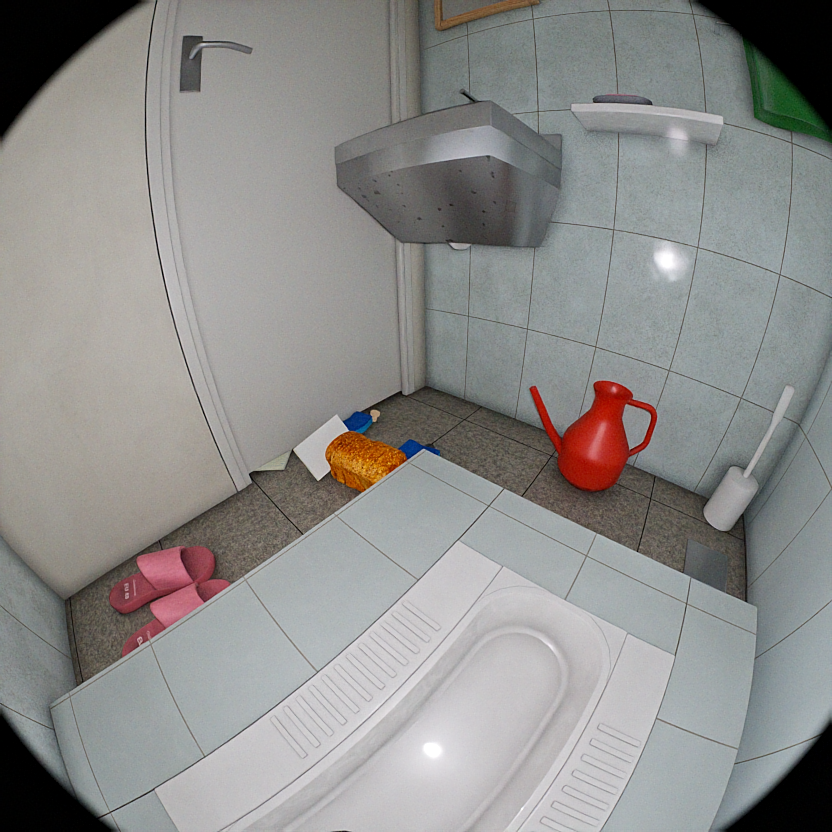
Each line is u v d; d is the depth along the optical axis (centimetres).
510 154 41.4
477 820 19.8
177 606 40.1
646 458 75.3
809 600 21.3
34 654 20.0
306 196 61.8
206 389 60.1
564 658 38.4
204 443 63.4
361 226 77.0
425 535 52.5
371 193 59.3
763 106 16.4
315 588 43.6
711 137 29.4
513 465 82.2
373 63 52.6
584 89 42.1
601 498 70.1
